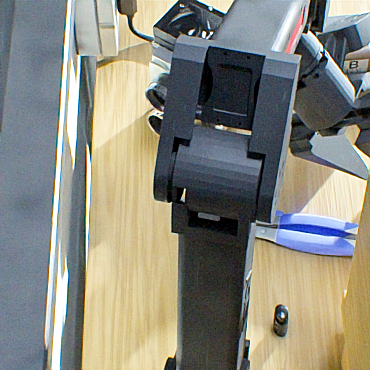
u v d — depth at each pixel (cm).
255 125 75.2
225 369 91.3
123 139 129.5
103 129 130.5
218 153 76.4
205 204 77.3
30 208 101.1
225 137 77.3
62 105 108.5
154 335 114.1
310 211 122.9
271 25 81.1
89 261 119.6
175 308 115.9
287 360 112.1
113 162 127.6
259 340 113.5
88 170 145.8
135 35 138.2
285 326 112.2
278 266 118.7
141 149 128.6
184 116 76.1
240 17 81.9
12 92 109.5
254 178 75.6
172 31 119.6
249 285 88.1
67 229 119.8
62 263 114.5
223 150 76.5
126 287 117.6
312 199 123.8
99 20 129.3
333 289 116.9
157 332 114.3
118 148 128.8
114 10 130.3
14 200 101.7
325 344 113.1
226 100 77.7
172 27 119.7
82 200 136.9
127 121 131.2
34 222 100.2
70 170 124.0
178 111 76.1
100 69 136.2
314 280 117.6
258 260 119.2
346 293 106.5
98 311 115.9
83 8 127.7
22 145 105.5
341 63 106.1
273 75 74.4
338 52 106.8
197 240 81.0
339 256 119.3
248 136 77.9
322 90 102.2
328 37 107.5
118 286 117.7
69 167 123.0
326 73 102.0
